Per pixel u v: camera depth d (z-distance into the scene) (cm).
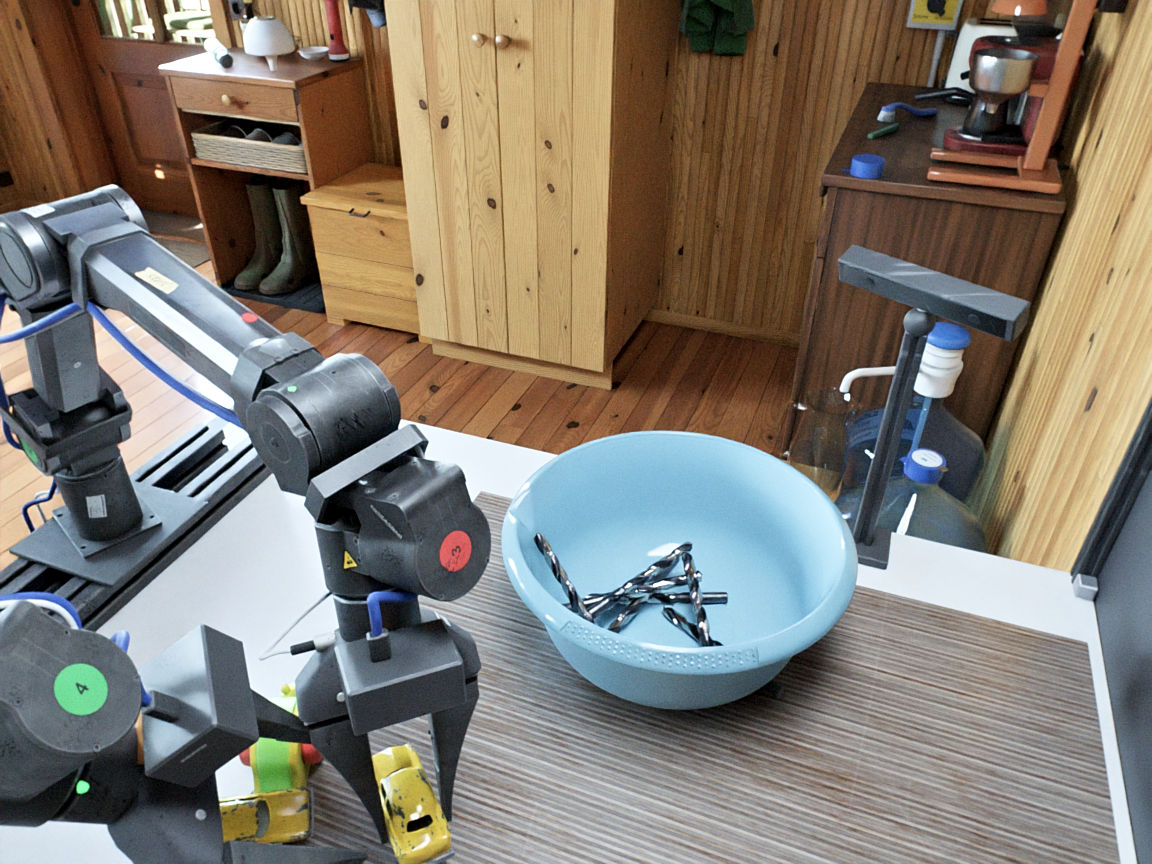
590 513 90.0
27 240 57.4
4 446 238.1
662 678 69.5
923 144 183.5
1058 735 74.4
